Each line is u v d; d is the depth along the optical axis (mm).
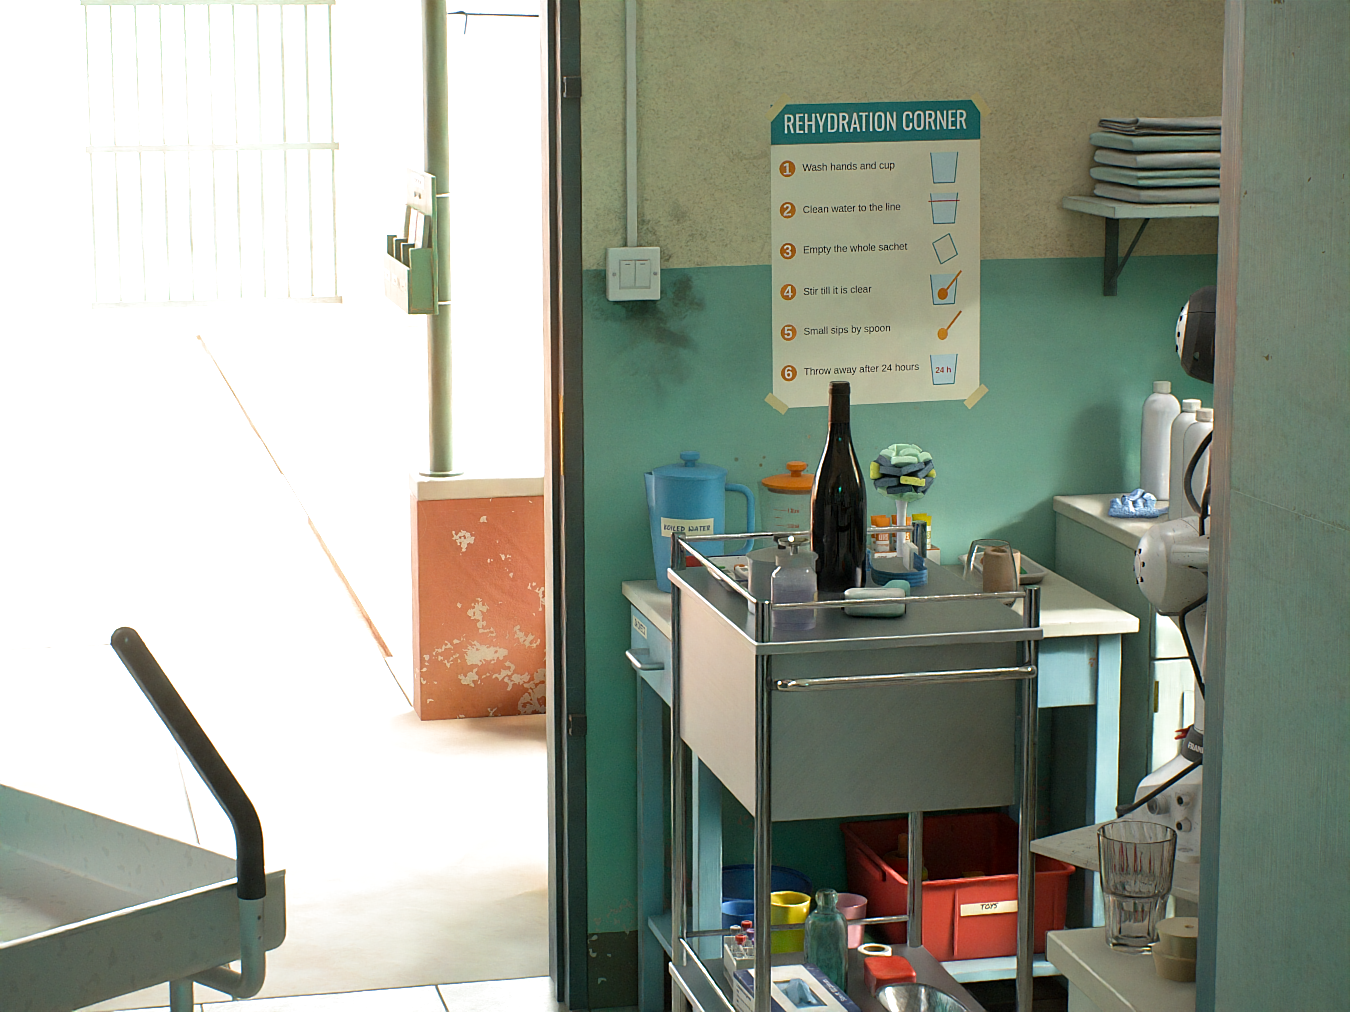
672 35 4665
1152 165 4656
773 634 3848
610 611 4805
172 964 2998
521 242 14885
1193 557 2557
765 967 3877
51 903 3253
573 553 4773
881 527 4340
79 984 2913
